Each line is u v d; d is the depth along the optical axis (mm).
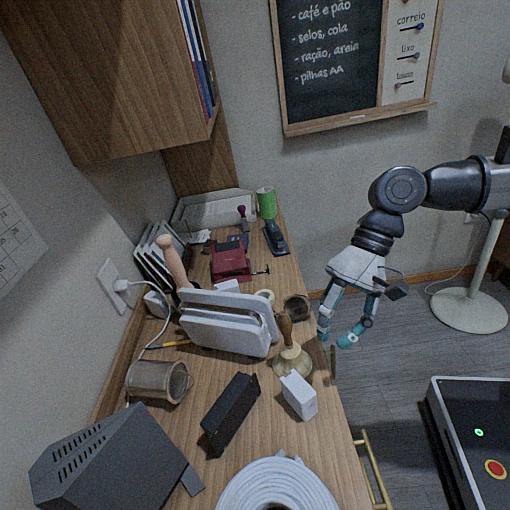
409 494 1000
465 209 417
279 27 1045
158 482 422
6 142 466
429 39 1082
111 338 656
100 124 584
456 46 1104
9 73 497
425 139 1299
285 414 530
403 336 1503
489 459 839
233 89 1158
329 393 546
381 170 1374
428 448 1096
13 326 421
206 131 599
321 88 1161
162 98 562
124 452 357
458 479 875
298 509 381
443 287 1721
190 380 623
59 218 557
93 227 662
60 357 498
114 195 785
